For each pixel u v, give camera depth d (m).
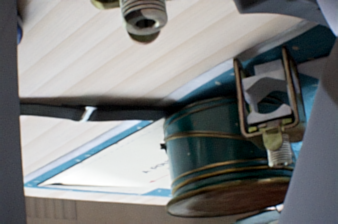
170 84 0.410
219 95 0.438
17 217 0.090
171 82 0.407
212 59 0.379
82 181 0.620
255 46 0.367
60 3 0.295
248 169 0.404
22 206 0.095
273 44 0.367
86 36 0.332
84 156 0.543
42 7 0.297
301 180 0.055
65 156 0.537
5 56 0.073
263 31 0.350
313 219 0.051
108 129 0.482
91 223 2.026
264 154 0.412
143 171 0.608
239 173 0.405
